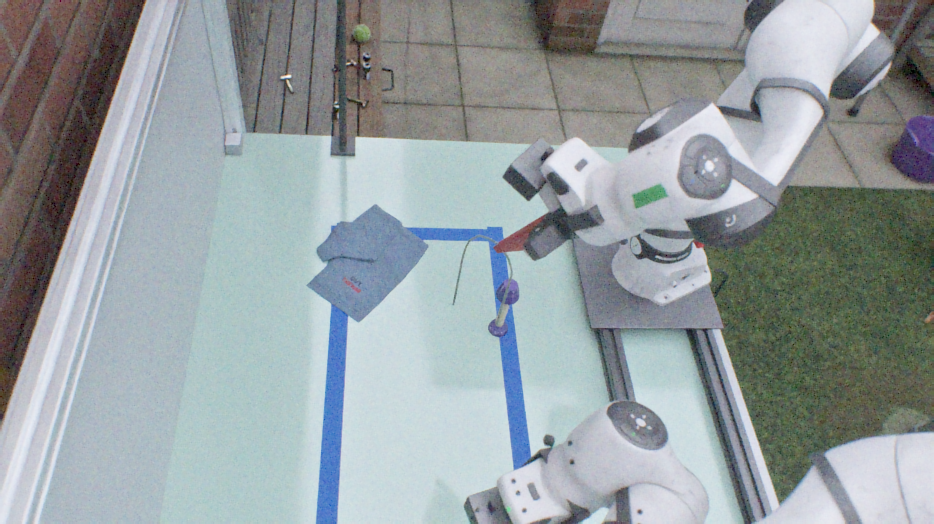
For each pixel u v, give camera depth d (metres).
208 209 1.536
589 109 3.355
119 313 0.981
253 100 2.452
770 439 2.411
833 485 0.649
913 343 2.735
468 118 3.215
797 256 2.940
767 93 0.900
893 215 3.160
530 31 3.680
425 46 3.498
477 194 1.735
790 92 0.873
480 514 0.862
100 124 1.199
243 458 1.275
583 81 3.479
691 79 3.593
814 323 2.737
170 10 1.086
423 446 1.329
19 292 0.918
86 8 1.133
